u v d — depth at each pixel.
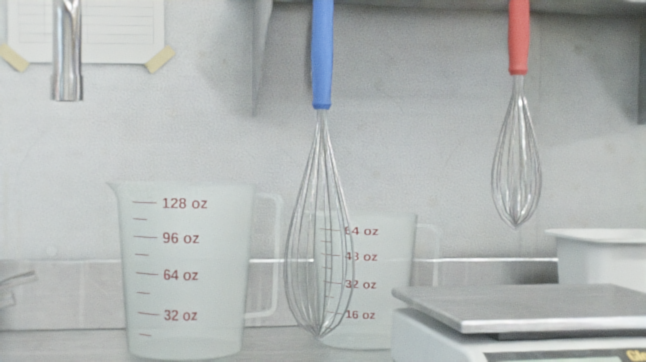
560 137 1.514
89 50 1.381
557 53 1.508
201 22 1.411
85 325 1.378
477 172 1.492
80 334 1.346
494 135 1.495
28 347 1.254
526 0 1.160
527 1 1.161
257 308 1.419
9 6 1.360
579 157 1.520
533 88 1.501
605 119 1.525
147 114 1.403
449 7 1.456
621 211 1.536
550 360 0.911
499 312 0.977
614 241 1.274
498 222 1.501
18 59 1.365
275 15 1.430
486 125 1.492
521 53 1.159
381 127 1.464
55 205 1.386
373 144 1.462
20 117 1.373
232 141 1.426
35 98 1.376
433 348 1.001
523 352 0.919
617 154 1.531
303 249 1.450
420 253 1.482
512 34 1.161
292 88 1.438
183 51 1.409
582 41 1.514
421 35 1.469
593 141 1.523
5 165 1.372
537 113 1.503
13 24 1.362
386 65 1.461
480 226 1.496
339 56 1.448
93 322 1.379
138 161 1.404
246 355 1.226
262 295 1.420
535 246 1.511
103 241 1.399
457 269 1.469
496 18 1.488
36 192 1.381
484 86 1.489
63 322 1.372
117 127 1.397
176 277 1.170
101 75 1.390
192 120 1.415
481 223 1.496
